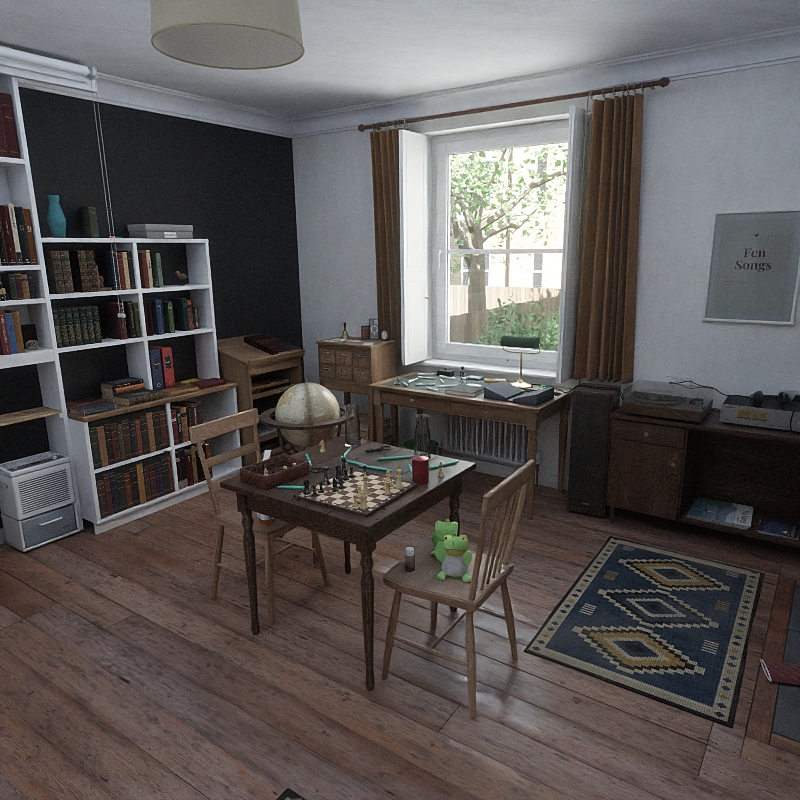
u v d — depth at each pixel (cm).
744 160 345.5
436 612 281.6
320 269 536.0
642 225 381.9
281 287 536.0
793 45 320.4
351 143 491.4
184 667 262.0
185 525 396.7
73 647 276.5
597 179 383.7
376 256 483.6
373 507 233.3
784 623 287.4
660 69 356.5
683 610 297.1
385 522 228.8
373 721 230.7
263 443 528.9
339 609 302.2
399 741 221.3
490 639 277.7
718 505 377.5
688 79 352.9
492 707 236.9
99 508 382.7
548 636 278.4
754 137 340.8
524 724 228.4
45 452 384.4
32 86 357.6
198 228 460.7
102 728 229.5
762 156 340.5
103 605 308.7
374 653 269.2
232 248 488.3
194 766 212.0
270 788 202.9
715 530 380.8
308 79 394.7
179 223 447.2
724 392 374.8
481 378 455.7
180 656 269.1
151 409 404.4
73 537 382.4
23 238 345.5
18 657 270.4
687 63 348.2
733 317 362.7
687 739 220.9
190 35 182.8
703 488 391.4
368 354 456.4
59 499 374.2
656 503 368.8
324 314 543.9
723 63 339.5
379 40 322.5
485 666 260.0
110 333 406.5
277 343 489.6
